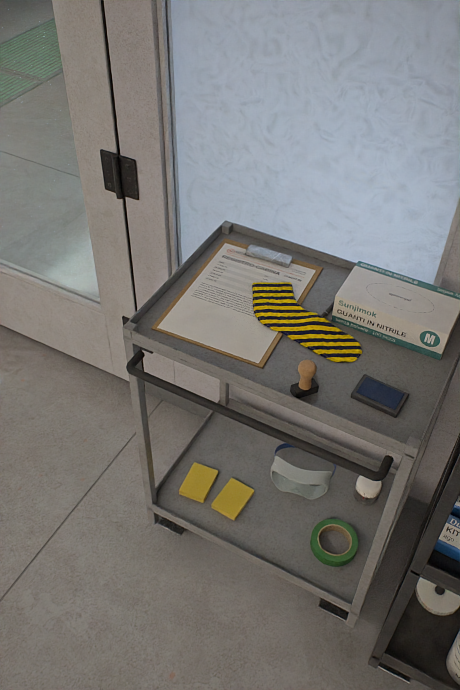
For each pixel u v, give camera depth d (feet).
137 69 4.604
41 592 5.594
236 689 5.087
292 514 5.487
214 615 5.483
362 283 4.176
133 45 4.497
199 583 5.673
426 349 4.010
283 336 4.141
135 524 6.054
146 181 5.227
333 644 5.335
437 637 4.869
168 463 6.525
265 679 5.141
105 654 5.251
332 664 5.227
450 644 4.836
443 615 4.984
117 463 6.515
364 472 3.539
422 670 4.706
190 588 5.641
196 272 4.566
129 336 4.099
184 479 5.706
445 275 4.442
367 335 4.160
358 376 3.915
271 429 3.722
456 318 3.982
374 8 3.801
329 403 3.767
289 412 6.188
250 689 5.089
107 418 6.903
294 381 3.879
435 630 4.905
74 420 6.878
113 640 5.328
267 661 5.235
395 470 5.739
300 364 3.665
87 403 7.040
